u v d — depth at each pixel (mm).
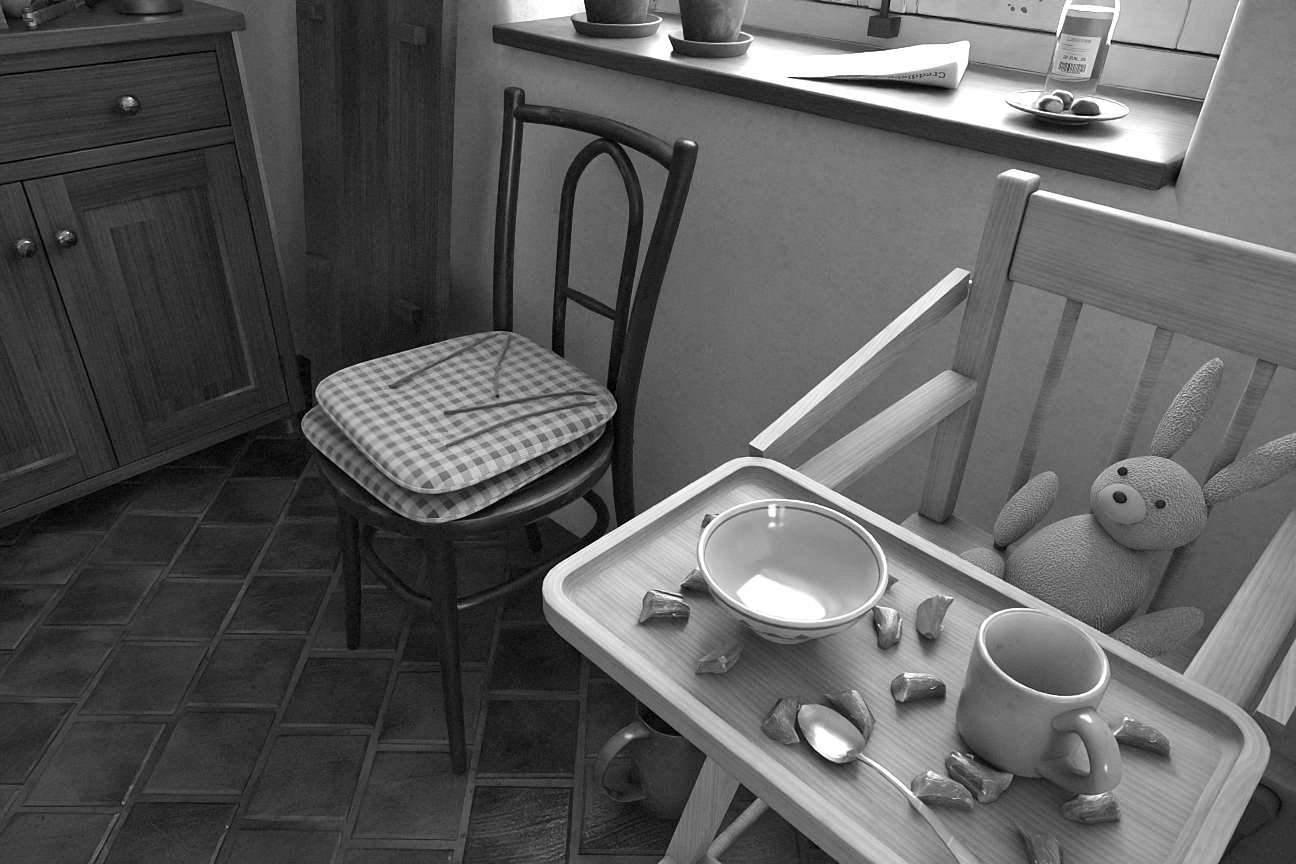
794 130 1135
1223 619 598
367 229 1680
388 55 1503
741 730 497
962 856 427
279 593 1682
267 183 2222
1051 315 998
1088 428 1017
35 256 1547
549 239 1551
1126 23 1100
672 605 562
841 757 479
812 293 1211
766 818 1314
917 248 1079
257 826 1288
